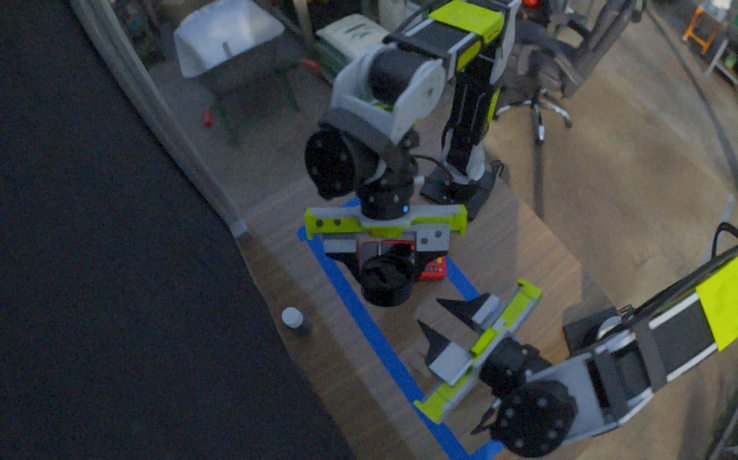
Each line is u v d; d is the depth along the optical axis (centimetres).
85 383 11.0
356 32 179.3
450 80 216.0
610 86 218.3
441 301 39.4
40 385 8.0
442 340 34.8
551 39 166.4
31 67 14.8
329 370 60.5
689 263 142.6
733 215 153.6
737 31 168.6
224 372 29.4
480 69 47.8
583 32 151.8
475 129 56.6
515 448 21.2
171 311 26.4
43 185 14.6
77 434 8.4
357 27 181.8
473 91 51.7
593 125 196.6
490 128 197.3
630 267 146.5
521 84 218.2
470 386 31.5
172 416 16.6
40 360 8.8
